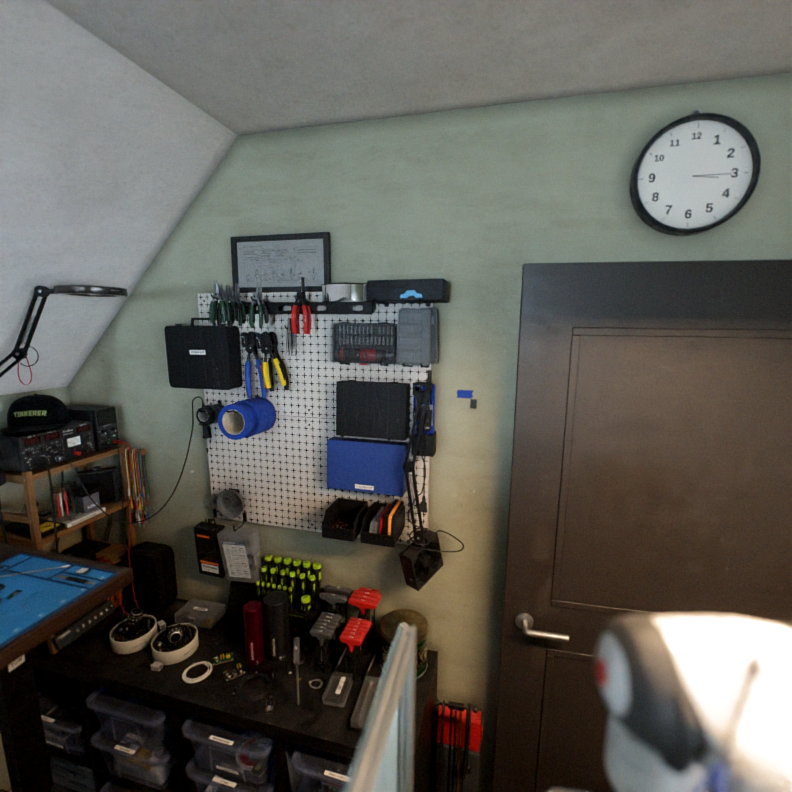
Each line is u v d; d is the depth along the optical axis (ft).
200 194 4.613
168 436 5.255
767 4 2.510
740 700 1.102
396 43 2.928
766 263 3.203
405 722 2.273
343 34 2.840
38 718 3.897
